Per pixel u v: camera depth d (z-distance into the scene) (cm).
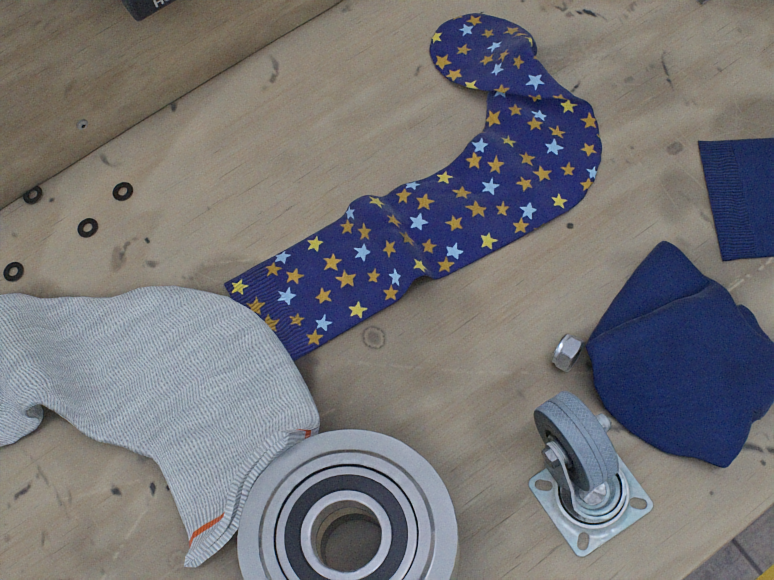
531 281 56.0
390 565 44.9
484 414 52.8
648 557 48.7
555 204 57.4
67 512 52.2
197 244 58.9
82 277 58.6
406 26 64.9
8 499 52.8
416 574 44.6
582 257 56.4
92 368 54.8
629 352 51.5
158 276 58.1
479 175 58.8
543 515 50.1
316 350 55.2
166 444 51.9
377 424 53.0
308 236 58.5
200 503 50.8
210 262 58.2
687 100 60.5
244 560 45.7
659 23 63.4
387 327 55.5
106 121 61.1
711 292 52.9
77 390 53.2
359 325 55.7
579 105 60.1
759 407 49.6
